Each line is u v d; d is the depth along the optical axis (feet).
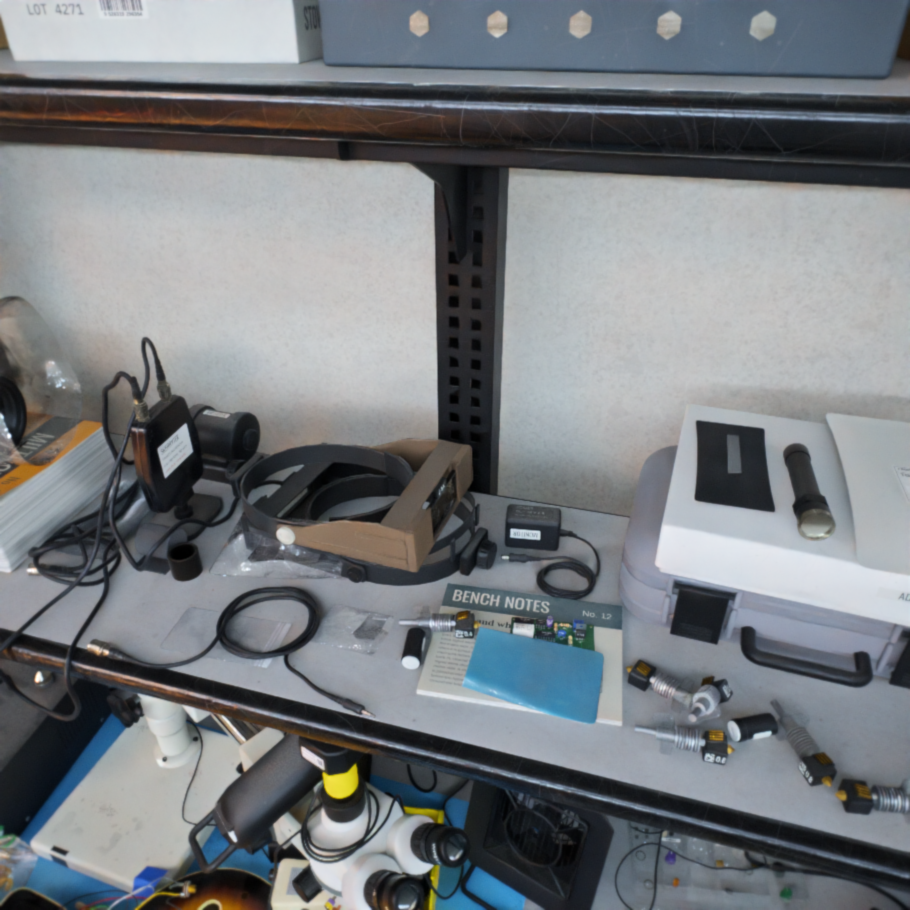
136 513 2.985
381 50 1.542
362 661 2.383
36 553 2.673
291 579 2.715
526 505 2.851
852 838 1.881
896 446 2.324
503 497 3.140
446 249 2.651
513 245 3.035
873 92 1.161
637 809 1.968
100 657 2.406
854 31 1.281
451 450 2.784
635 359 3.148
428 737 2.141
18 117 1.521
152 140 1.681
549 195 2.889
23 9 1.695
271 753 2.904
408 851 2.654
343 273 3.322
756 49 1.338
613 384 3.237
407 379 3.524
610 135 1.223
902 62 1.589
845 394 2.975
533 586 2.674
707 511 2.148
